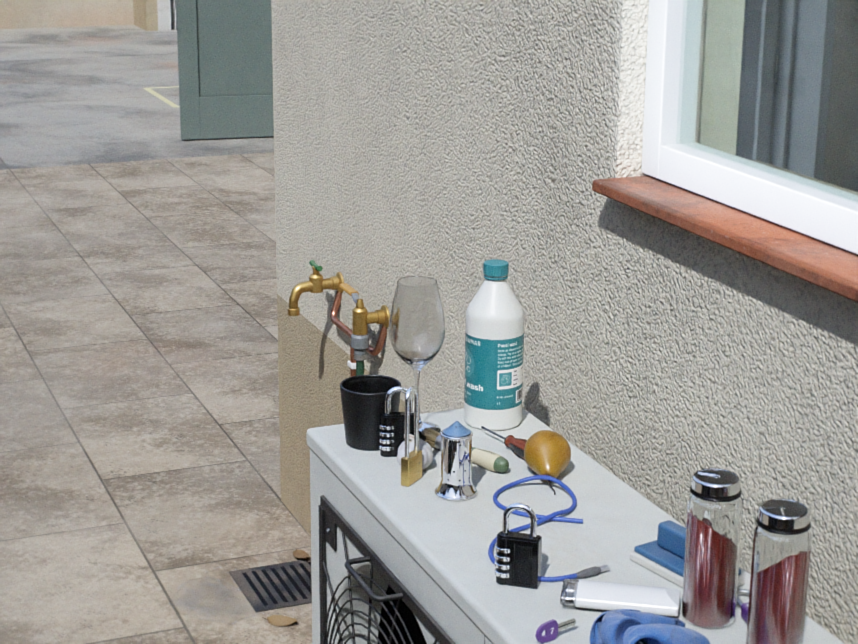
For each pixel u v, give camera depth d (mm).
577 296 2532
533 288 2677
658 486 2354
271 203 7581
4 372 5185
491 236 2812
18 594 3681
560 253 2572
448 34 2897
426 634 2044
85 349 5423
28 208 7435
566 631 1812
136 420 4774
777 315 2029
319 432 2407
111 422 4756
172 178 8106
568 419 2605
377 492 2190
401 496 2177
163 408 4876
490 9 2723
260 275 6348
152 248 6743
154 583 3741
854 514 1922
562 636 1801
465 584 1924
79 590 3703
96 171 8256
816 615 2016
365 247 3417
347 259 3532
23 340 5512
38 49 12823
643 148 2377
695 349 2220
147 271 6391
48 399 4943
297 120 3762
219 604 3643
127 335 5578
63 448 4553
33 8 14147
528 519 2108
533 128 2617
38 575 3776
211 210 7430
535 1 2564
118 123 9615
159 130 9403
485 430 2421
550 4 2517
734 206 2169
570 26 2463
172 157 8628
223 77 9057
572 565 1976
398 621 2540
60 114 9901
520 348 2400
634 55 2337
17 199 7614
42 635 3495
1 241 6834
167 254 6650
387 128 3226
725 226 2084
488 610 1860
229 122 9122
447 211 2984
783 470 2051
